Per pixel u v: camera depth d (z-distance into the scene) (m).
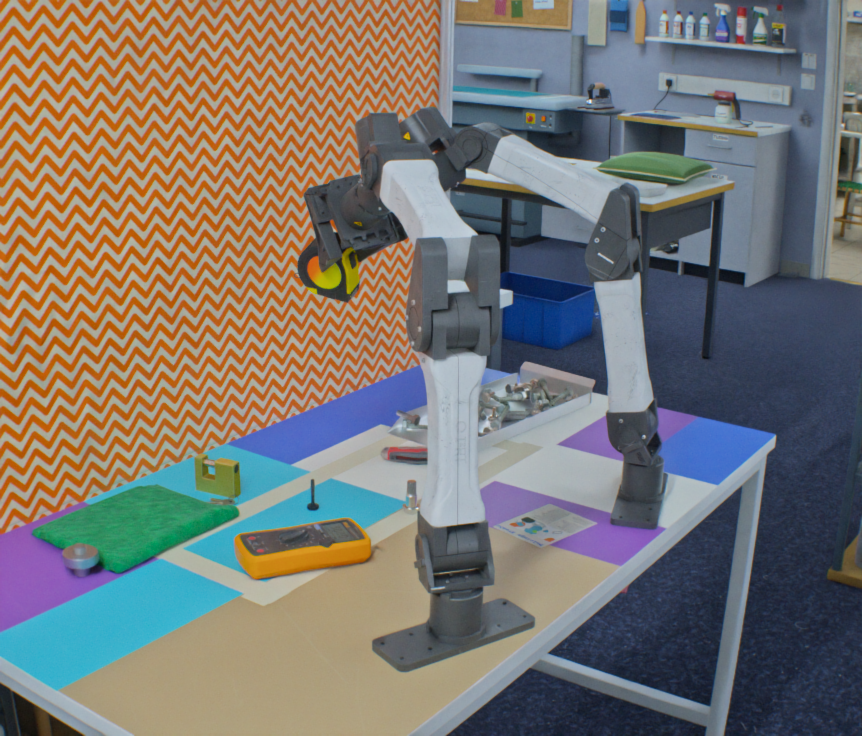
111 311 1.756
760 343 5.513
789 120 6.681
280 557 1.554
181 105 1.790
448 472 1.368
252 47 1.890
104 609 1.465
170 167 1.798
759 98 6.706
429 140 1.783
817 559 3.389
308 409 2.186
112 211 1.720
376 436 2.069
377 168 1.486
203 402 1.956
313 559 1.575
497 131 1.771
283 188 2.019
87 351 1.731
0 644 1.364
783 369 5.138
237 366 2.009
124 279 1.766
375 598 1.523
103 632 1.411
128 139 1.718
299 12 1.962
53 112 1.594
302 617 1.470
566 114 7.177
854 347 5.484
